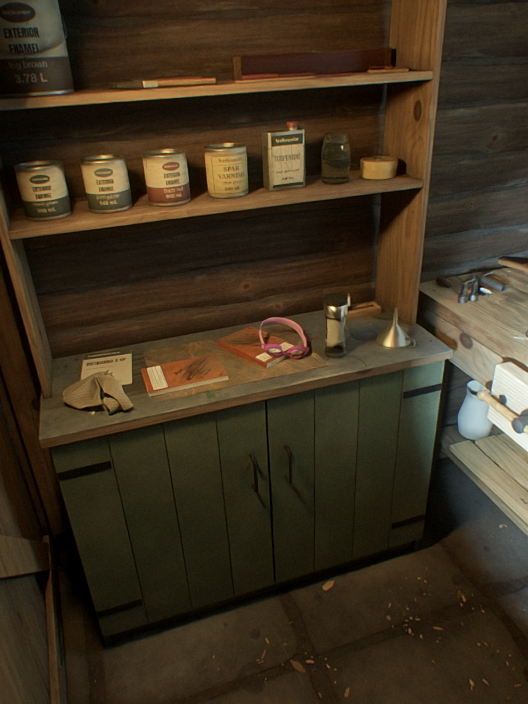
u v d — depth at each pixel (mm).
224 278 1756
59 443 1338
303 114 1614
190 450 1485
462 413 2210
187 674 1660
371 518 1843
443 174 1835
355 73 1489
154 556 1613
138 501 1506
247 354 1604
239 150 1406
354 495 1772
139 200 1478
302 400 1530
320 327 1775
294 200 1446
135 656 1718
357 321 1801
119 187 1355
